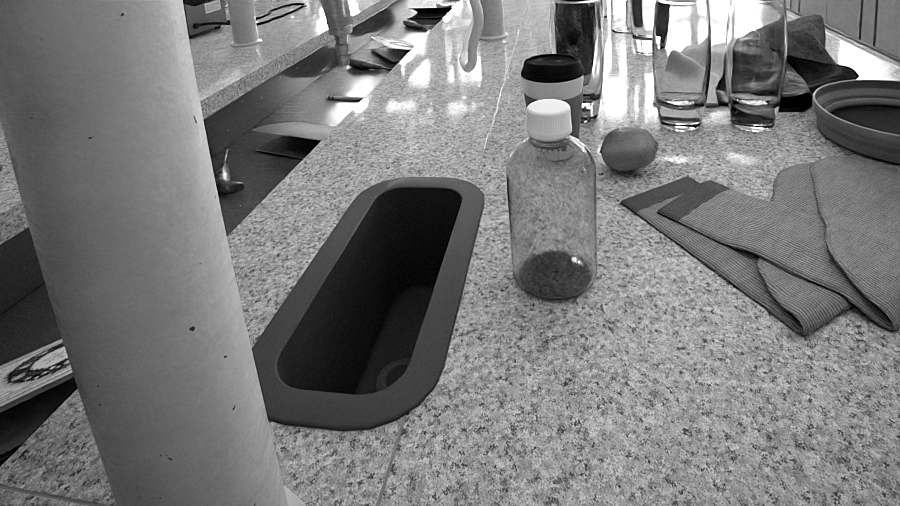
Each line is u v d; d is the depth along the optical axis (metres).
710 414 0.257
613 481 0.228
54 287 0.146
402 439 0.256
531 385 0.285
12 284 0.493
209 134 0.825
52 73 0.133
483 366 0.300
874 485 0.214
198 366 0.161
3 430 0.357
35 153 0.137
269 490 0.187
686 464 0.233
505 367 0.298
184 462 0.159
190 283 0.159
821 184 0.454
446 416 0.268
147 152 0.148
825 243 0.365
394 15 1.828
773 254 0.363
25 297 0.505
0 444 0.345
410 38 1.582
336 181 0.537
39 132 0.135
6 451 0.337
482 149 0.594
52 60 0.133
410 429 0.261
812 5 3.265
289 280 0.384
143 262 0.149
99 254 0.143
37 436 0.258
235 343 0.176
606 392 0.276
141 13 0.147
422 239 0.520
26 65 0.132
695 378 0.280
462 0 1.596
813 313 0.306
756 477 0.224
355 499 0.226
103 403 0.152
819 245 0.369
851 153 0.515
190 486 0.161
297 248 0.424
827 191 0.442
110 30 0.140
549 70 0.526
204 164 0.170
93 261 0.143
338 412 0.269
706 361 0.291
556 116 0.341
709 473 0.228
